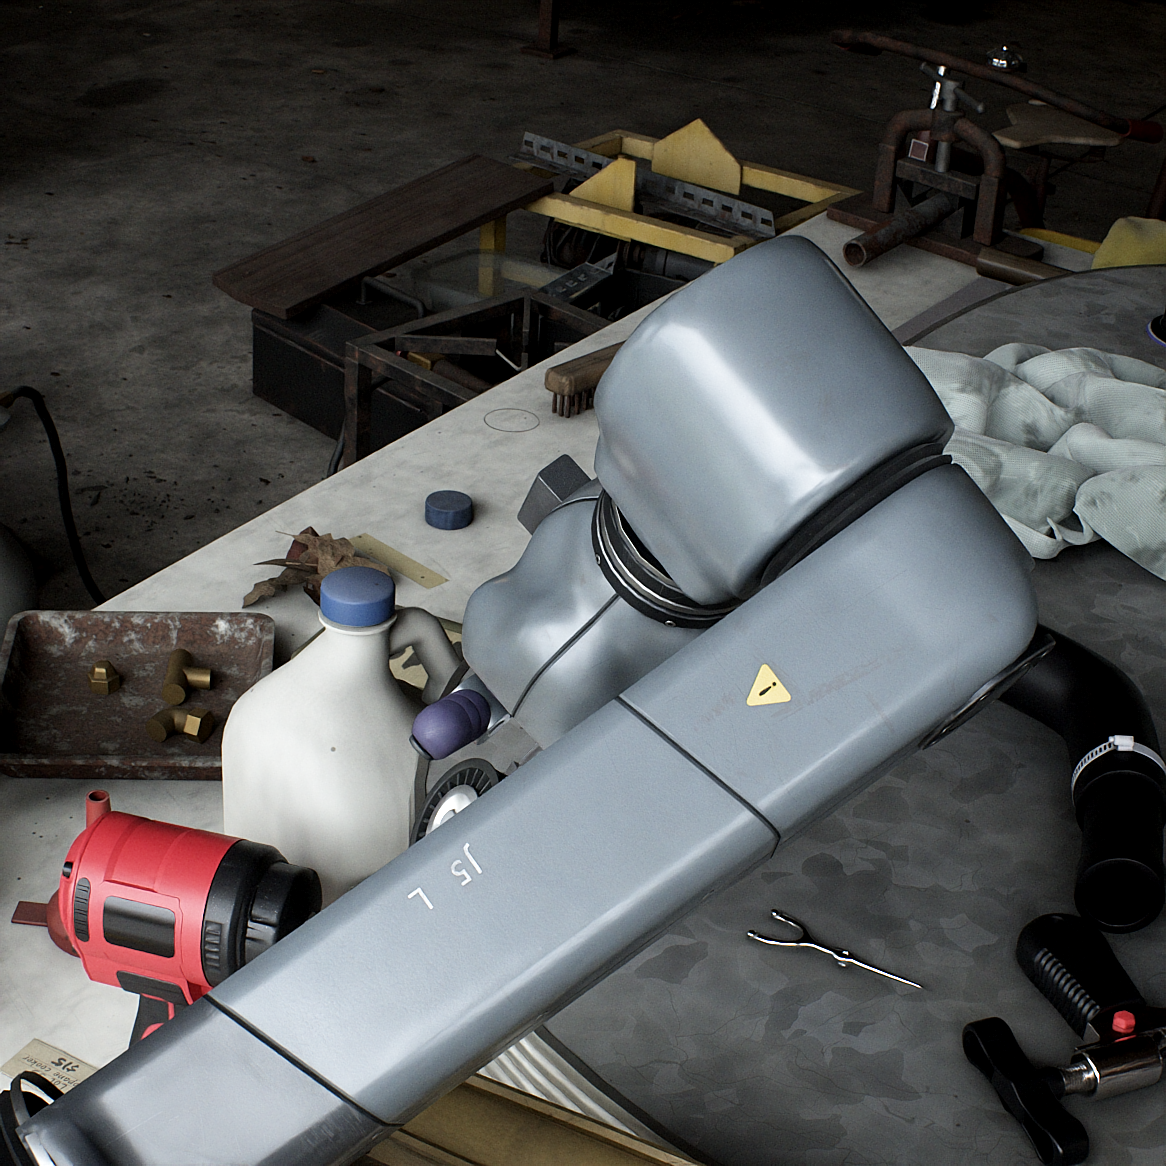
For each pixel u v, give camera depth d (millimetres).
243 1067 543
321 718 1182
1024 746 1064
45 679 1635
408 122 4491
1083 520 1226
